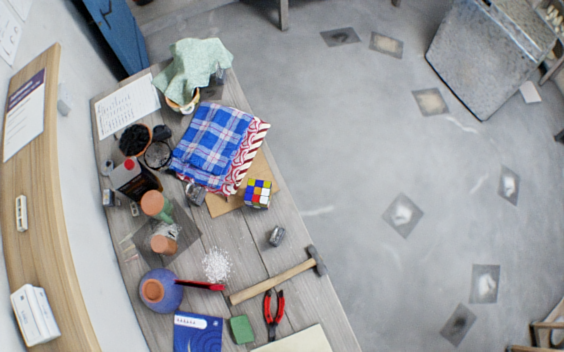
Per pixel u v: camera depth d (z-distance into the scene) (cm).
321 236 185.7
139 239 99.6
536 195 186.1
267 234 99.1
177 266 96.6
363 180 195.4
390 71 221.6
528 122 206.8
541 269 167.2
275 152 203.1
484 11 135.7
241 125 107.4
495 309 162.8
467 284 170.7
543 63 229.4
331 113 210.8
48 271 40.6
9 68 56.5
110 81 160.4
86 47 129.2
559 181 188.3
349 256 181.3
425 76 220.2
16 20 59.1
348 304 172.5
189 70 111.4
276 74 222.4
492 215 183.9
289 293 93.1
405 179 194.6
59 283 40.0
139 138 100.1
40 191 45.2
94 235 88.8
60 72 93.6
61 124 87.7
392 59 225.5
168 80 118.8
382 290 173.9
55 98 53.9
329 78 220.1
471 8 144.7
